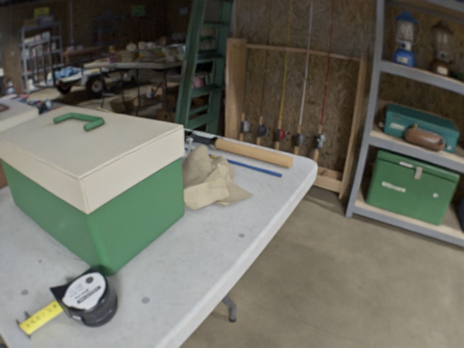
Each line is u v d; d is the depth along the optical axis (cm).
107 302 29.8
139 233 42.0
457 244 137.3
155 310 34.0
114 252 37.9
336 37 177.5
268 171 67.2
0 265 36.7
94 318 28.5
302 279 132.7
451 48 133.7
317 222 173.3
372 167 200.5
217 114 267.5
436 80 116.2
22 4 529.8
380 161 156.8
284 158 69.5
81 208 32.7
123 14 806.1
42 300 32.6
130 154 36.8
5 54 538.5
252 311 116.6
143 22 909.7
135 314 33.2
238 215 53.2
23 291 33.2
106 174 33.8
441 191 139.5
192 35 199.5
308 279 132.5
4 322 27.5
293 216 179.2
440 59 120.8
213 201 53.4
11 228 45.7
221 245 45.9
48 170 34.2
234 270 41.8
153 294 36.4
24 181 42.2
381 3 115.7
